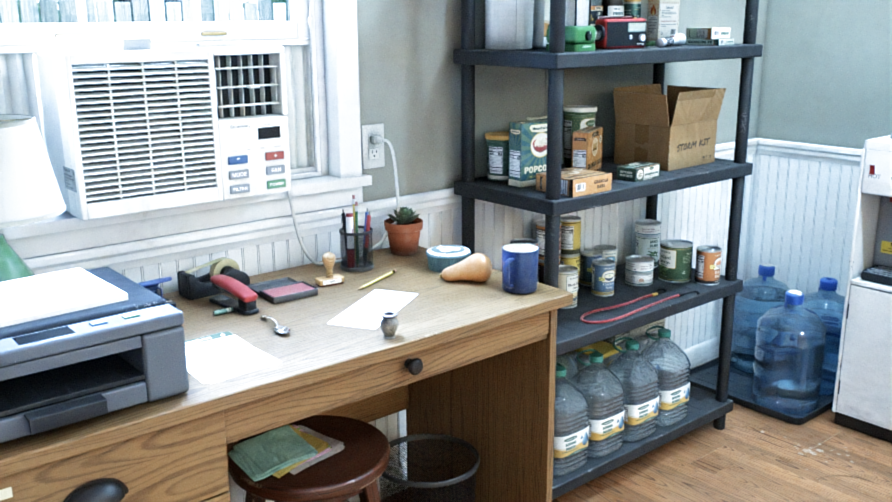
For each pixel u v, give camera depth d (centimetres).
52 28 181.9
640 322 253.8
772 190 347.9
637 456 265.9
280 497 173.4
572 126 263.9
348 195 228.5
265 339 170.4
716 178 264.6
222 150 190.4
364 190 233.1
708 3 313.4
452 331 176.1
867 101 314.5
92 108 171.5
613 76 288.1
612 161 280.2
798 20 328.8
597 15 257.9
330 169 229.6
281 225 216.5
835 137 325.6
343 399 166.6
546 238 226.0
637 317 252.4
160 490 143.2
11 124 152.6
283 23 215.2
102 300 143.2
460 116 249.5
